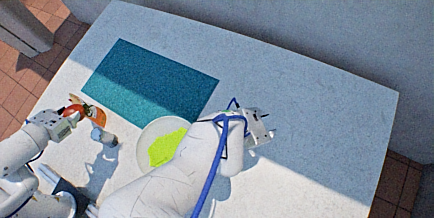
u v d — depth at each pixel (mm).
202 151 376
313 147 803
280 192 765
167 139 840
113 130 940
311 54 1076
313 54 1069
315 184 756
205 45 1029
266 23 1049
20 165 470
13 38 2015
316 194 744
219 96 928
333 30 873
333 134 808
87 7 1934
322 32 915
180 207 308
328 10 802
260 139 600
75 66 1106
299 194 753
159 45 1067
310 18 884
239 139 467
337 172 758
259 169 804
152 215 252
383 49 811
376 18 716
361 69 975
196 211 207
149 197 277
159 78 995
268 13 984
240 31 1207
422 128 1075
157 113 935
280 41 1114
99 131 813
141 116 940
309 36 978
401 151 1397
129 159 884
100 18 1207
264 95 902
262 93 906
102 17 1208
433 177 1239
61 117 559
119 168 876
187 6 1233
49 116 559
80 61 1112
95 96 1012
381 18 705
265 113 668
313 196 743
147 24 1130
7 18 1803
